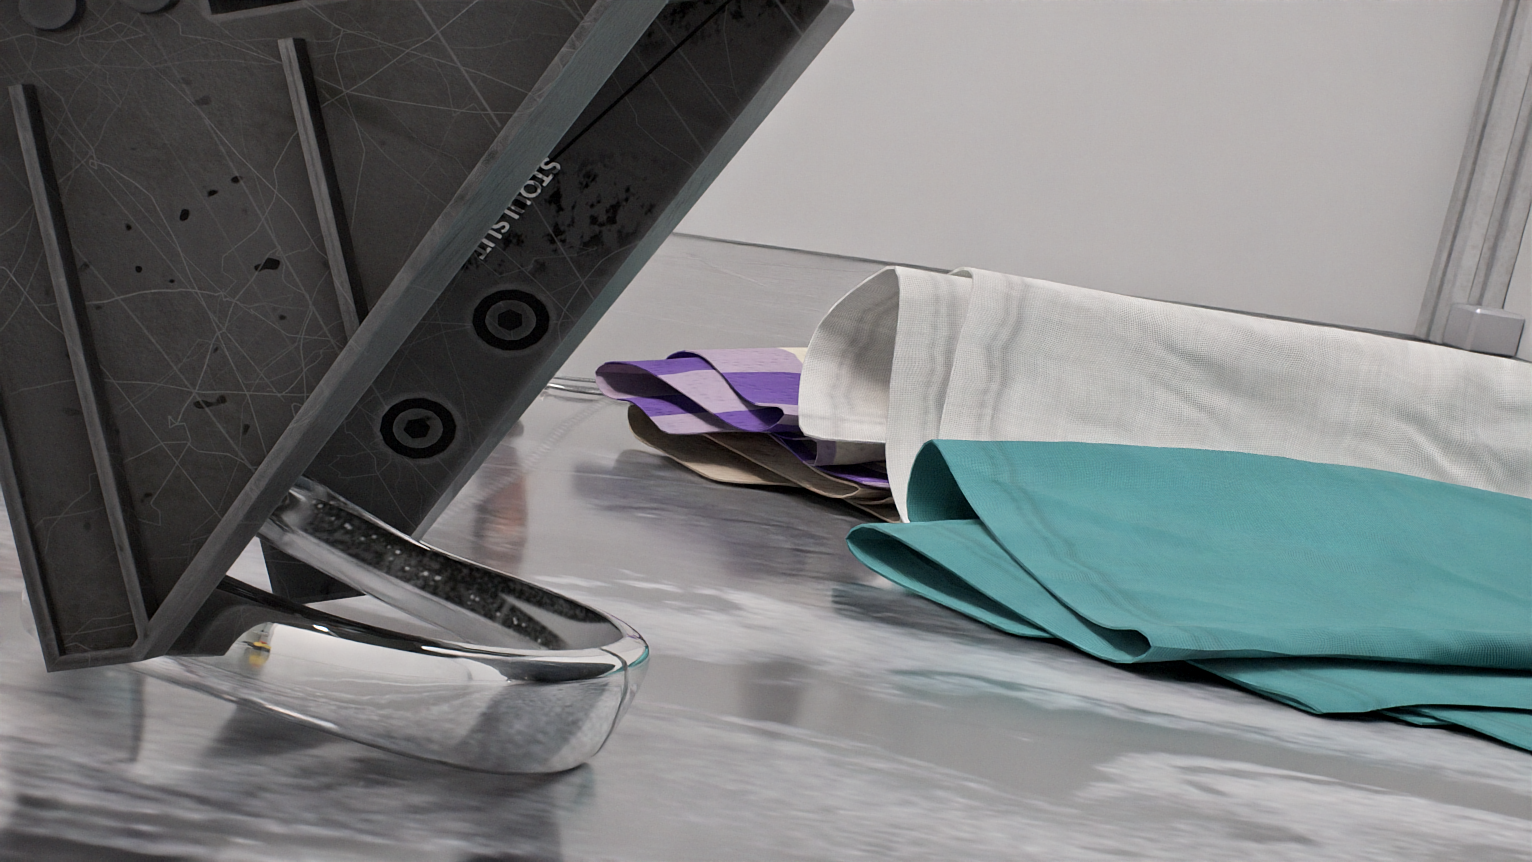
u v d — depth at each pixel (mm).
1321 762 493
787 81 460
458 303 456
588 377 815
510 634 451
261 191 384
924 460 620
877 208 1317
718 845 392
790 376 705
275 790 385
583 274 453
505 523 590
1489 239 1356
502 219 454
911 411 644
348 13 382
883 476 666
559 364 463
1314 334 670
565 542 581
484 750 398
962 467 606
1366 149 1355
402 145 382
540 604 450
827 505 670
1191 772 472
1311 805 462
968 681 513
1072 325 653
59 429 389
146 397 387
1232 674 541
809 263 1263
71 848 348
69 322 384
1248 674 541
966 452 610
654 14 379
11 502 389
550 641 447
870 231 1318
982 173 1323
